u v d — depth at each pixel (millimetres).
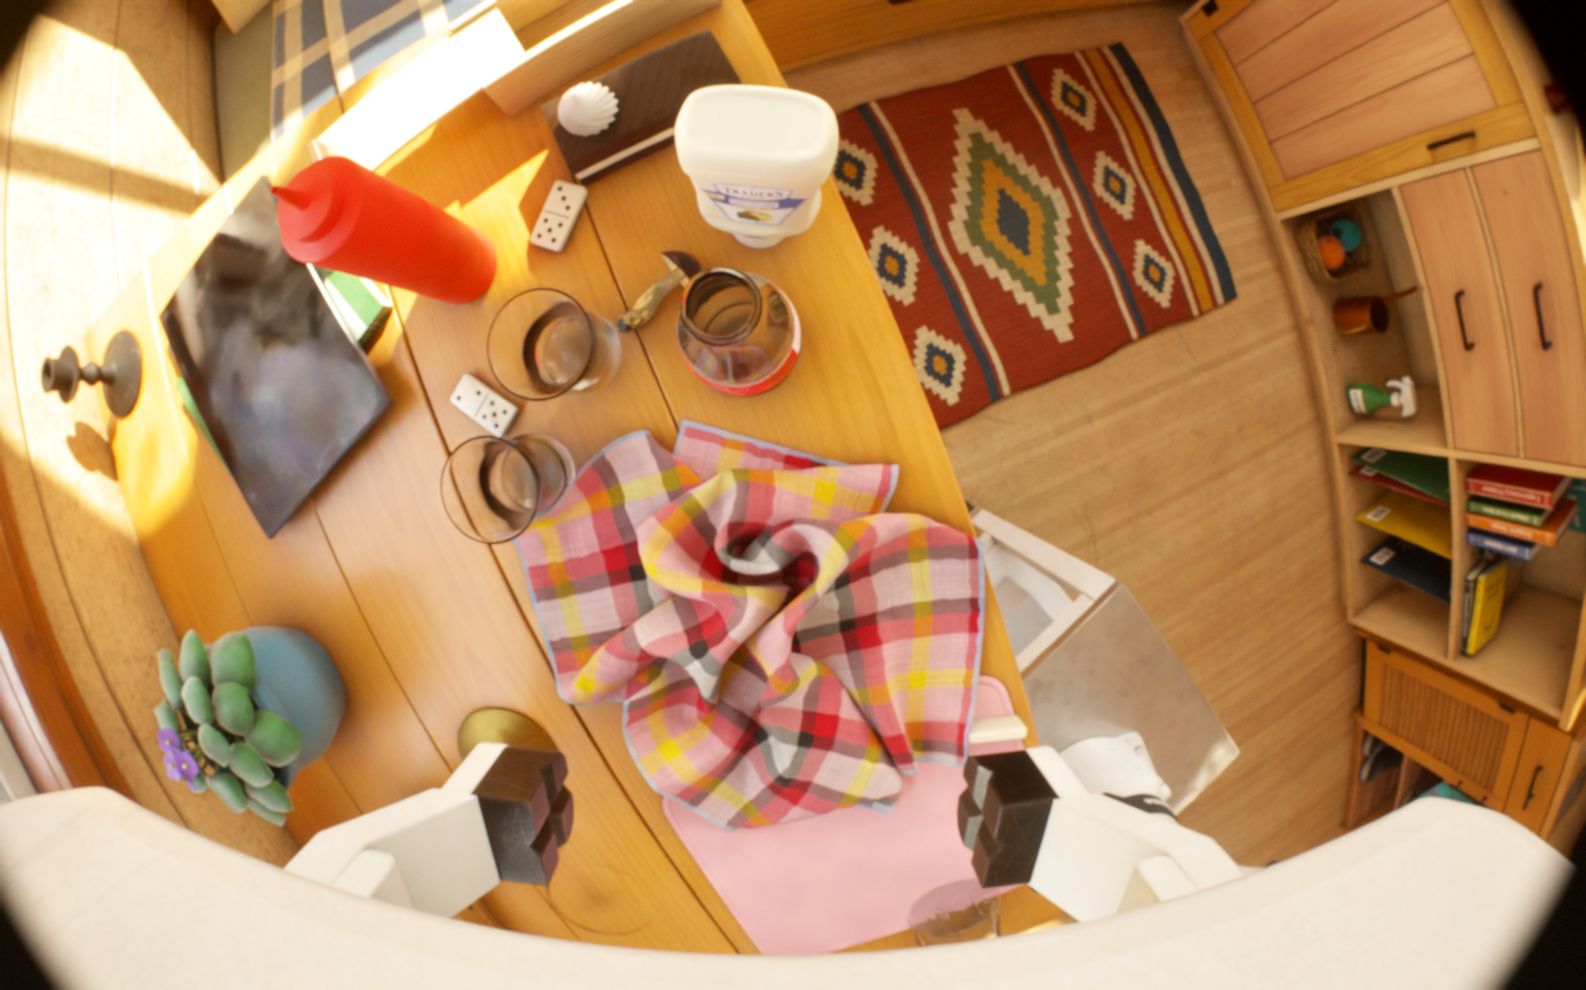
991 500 1165
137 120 423
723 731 406
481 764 82
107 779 264
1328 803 1347
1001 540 917
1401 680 1048
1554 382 447
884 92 1039
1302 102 765
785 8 756
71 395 301
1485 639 742
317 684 370
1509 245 458
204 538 394
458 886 69
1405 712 1038
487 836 75
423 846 65
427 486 392
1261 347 1123
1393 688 1079
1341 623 1239
